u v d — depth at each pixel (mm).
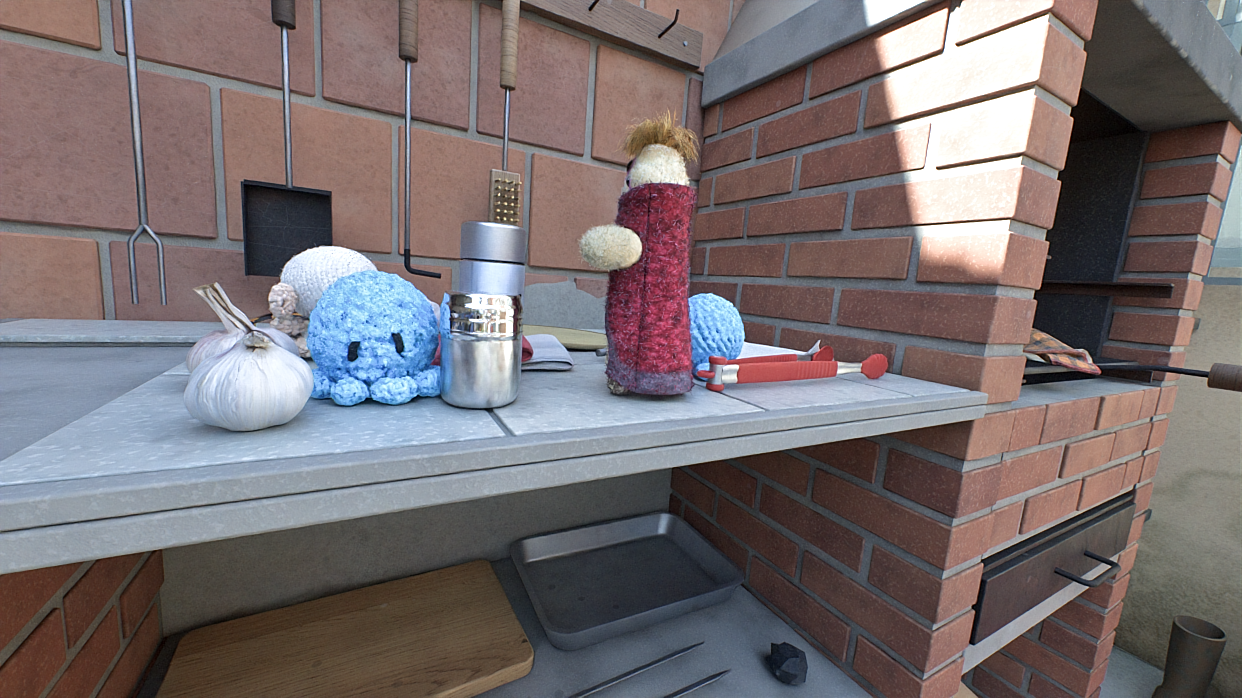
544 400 336
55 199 524
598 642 674
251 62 588
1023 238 500
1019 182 478
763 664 657
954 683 606
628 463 281
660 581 821
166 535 180
